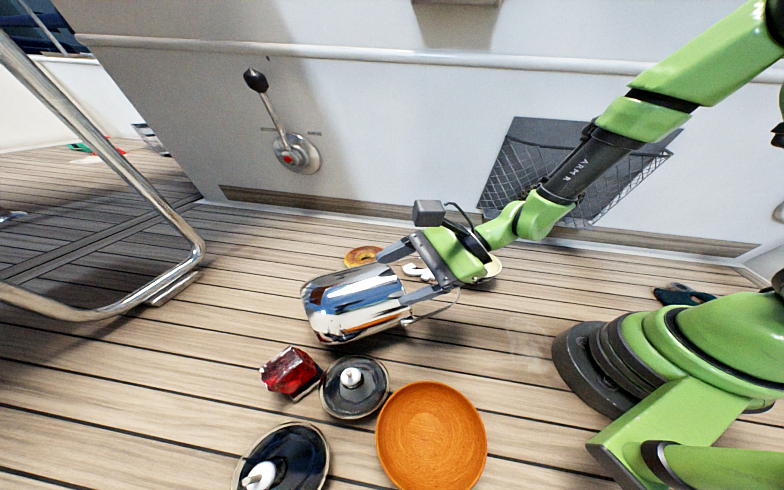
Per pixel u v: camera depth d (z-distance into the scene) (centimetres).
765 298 20.8
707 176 46.9
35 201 69.9
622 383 27.9
